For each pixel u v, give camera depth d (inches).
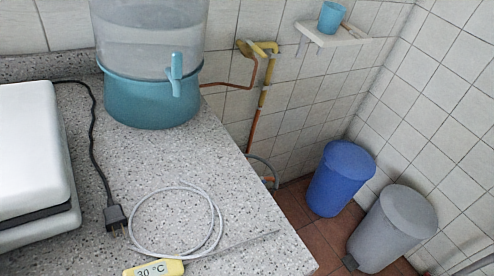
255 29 32.41
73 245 14.62
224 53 32.40
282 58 37.83
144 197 17.45
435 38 43.73
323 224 59.85
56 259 13.92
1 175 12.14
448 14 41.16
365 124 59.15
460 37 40.55
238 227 17.46
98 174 18.13
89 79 24.78
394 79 51.54
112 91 20.70
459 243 47.26
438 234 50.40
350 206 64.84
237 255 16.20
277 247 17.04
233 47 32.49
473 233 44.93
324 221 60.44
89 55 24.20
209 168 20.31
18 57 21.32
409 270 55.76
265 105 42.68
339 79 48.44
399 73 50.46
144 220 16.57
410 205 45.59
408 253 56.87
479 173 42.42
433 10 42.87
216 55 32.02
